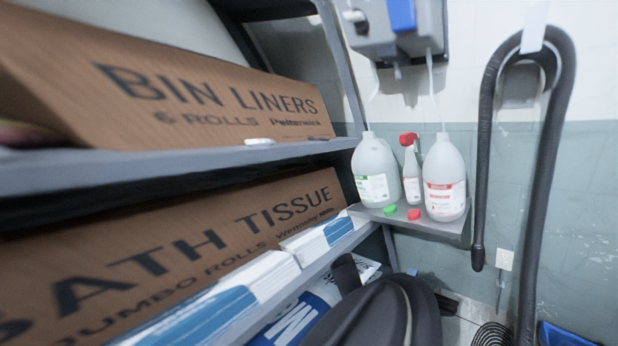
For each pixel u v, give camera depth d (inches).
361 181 18.80
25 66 10.46
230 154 12.47
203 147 13.68
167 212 14.38
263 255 17.54
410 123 21.47
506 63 13.71
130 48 11.95
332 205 25.43
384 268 34.51
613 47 13.31
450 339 26.90
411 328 15.36
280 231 19.99
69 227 12.73
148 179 15.32
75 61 11.05
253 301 15.67
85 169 9.57
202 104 13.60
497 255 23.39
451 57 16.94
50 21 10.81
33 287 12.24
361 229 25.18
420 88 19.22
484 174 17.90
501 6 14.33
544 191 14.44
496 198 21.77
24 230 12.80
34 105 11.61
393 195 21.31
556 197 19.16
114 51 11.66
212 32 15.33
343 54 19.36
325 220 22.81
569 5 13.18
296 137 18.48
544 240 21.95
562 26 13.66
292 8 19.00
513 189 20.48
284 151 14.92
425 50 15.63
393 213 19.35
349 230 23.80
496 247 25.16
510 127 17.73
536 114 16.49
